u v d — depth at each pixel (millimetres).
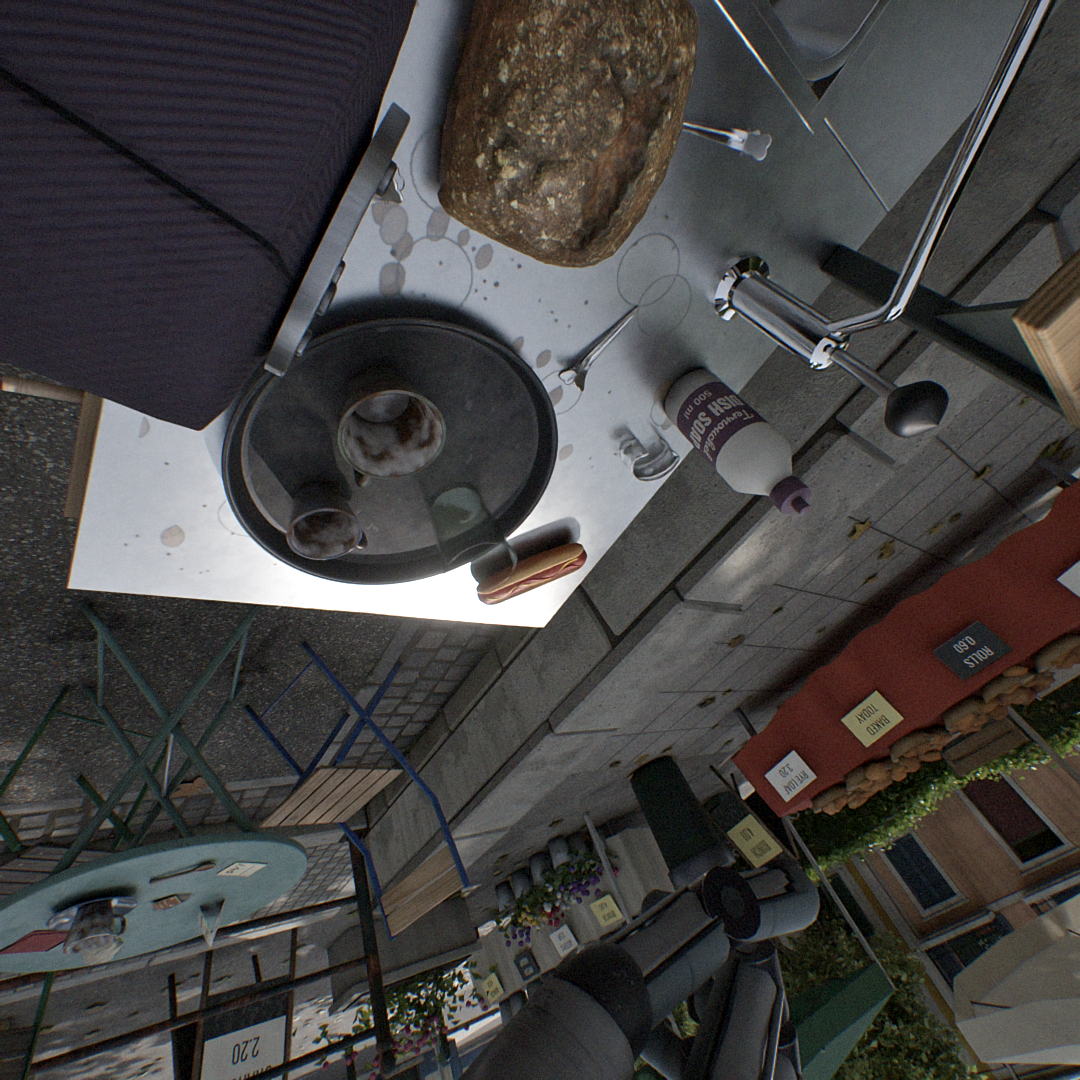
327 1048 2229
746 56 394
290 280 73
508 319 468
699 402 556
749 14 375
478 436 536
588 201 344
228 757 2179
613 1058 104
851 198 509
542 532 680
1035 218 1116
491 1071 99
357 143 73
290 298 80
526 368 480
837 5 426
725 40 383
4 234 54
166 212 55
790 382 1463
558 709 1938
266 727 1977
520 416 538
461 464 553
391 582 607
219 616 1647
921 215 1275
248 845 1163
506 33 293
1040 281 1187
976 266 1184
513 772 2079
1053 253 1138
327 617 1825
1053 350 296
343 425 404
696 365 582
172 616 1581
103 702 1611
